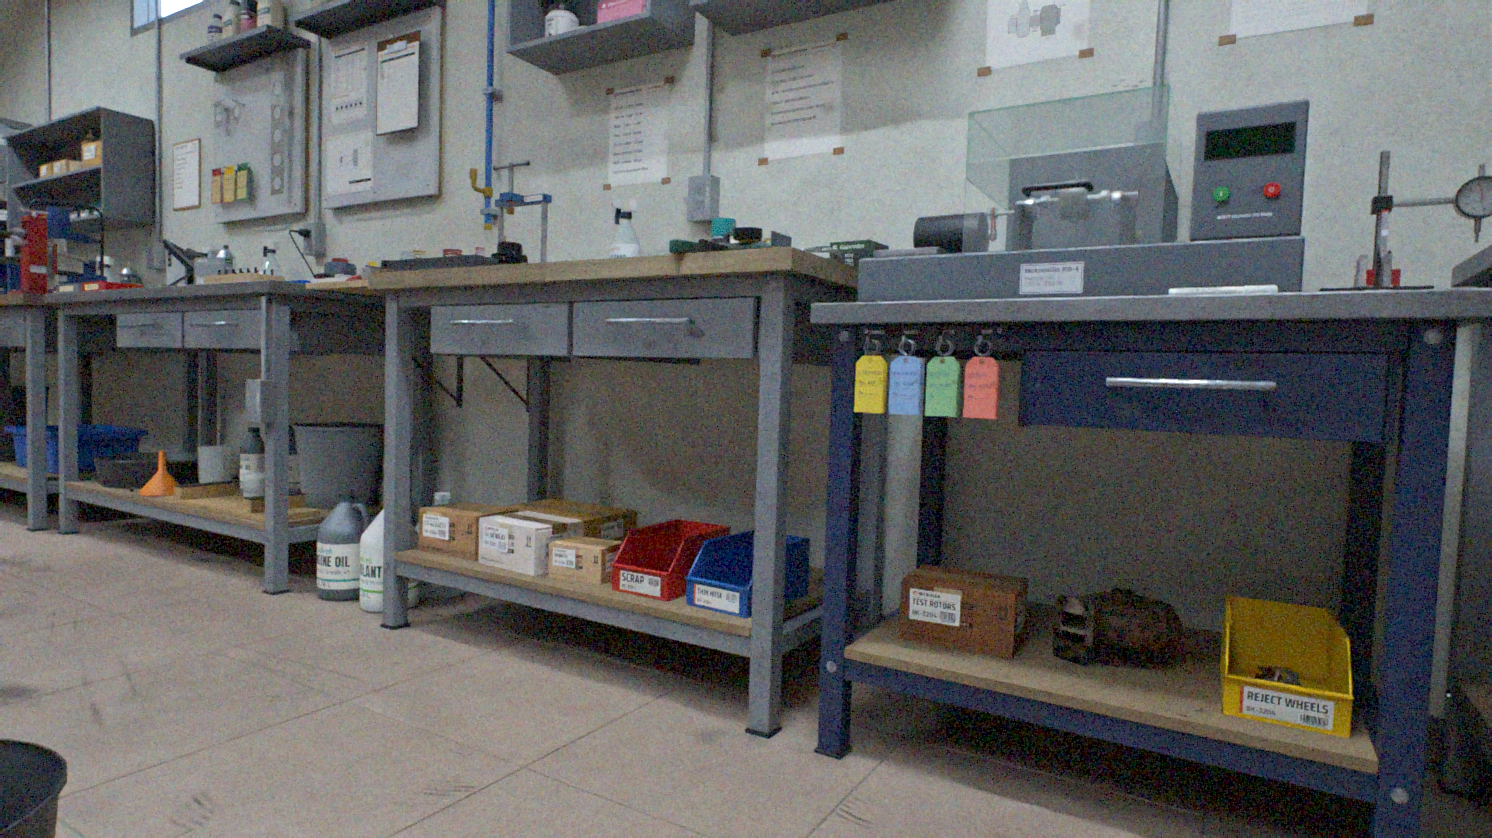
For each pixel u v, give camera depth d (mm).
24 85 4579
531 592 1846
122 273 3822
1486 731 1204
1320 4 1542
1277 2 1576
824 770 1412
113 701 1602
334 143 3060
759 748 1489
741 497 2229
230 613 2191
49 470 3310
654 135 2347
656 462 2374
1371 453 1453
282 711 1581
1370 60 1507
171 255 2919
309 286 2347
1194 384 1122
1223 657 1286
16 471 3333
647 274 1612
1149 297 1157
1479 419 1369
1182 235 1670
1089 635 1383
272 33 3065
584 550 1839
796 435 2137
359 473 2718
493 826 1204
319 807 1241
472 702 1654
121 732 1469
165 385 3844
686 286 1607
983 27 1865
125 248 4014
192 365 3586
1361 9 1510
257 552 2914
